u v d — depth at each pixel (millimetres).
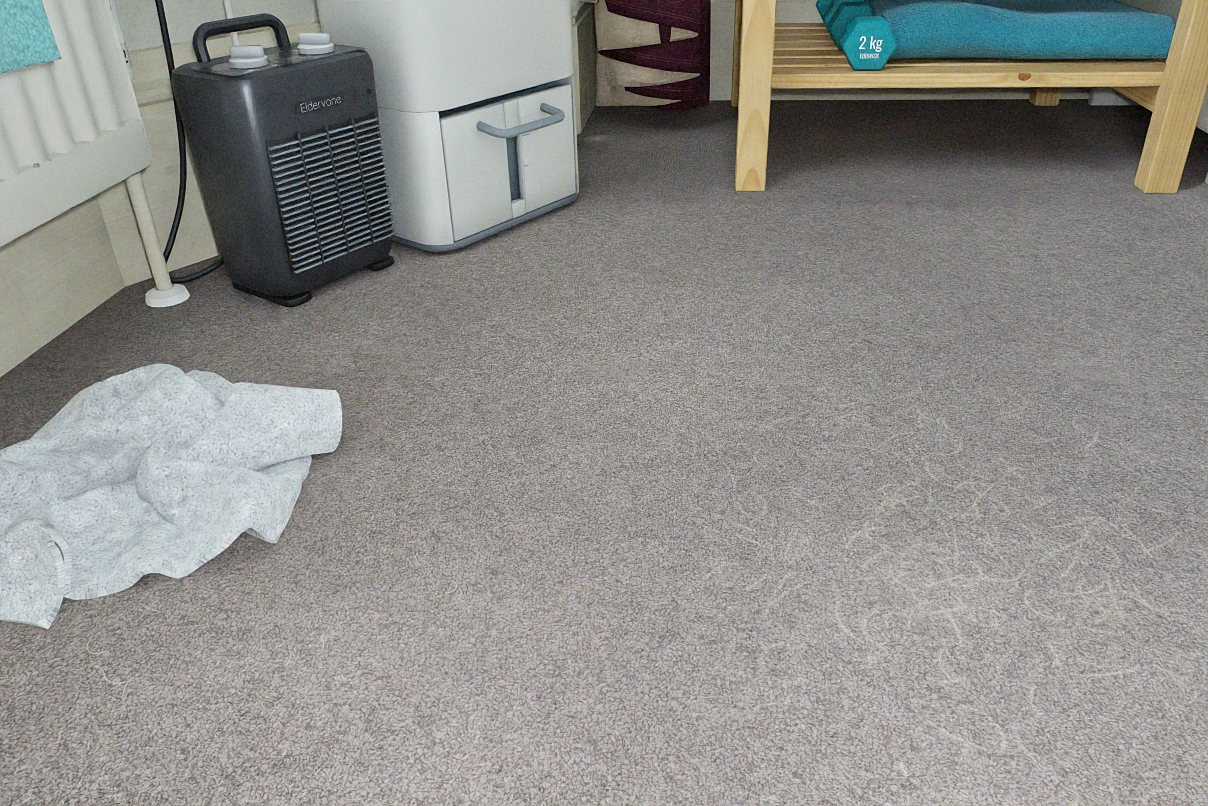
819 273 947
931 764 436
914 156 1297
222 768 445
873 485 629
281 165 841
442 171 966
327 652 509
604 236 1056
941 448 665
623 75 1390
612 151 1361
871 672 486
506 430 702
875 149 1333
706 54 1424
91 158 731
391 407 737
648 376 769
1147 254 967
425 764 444
